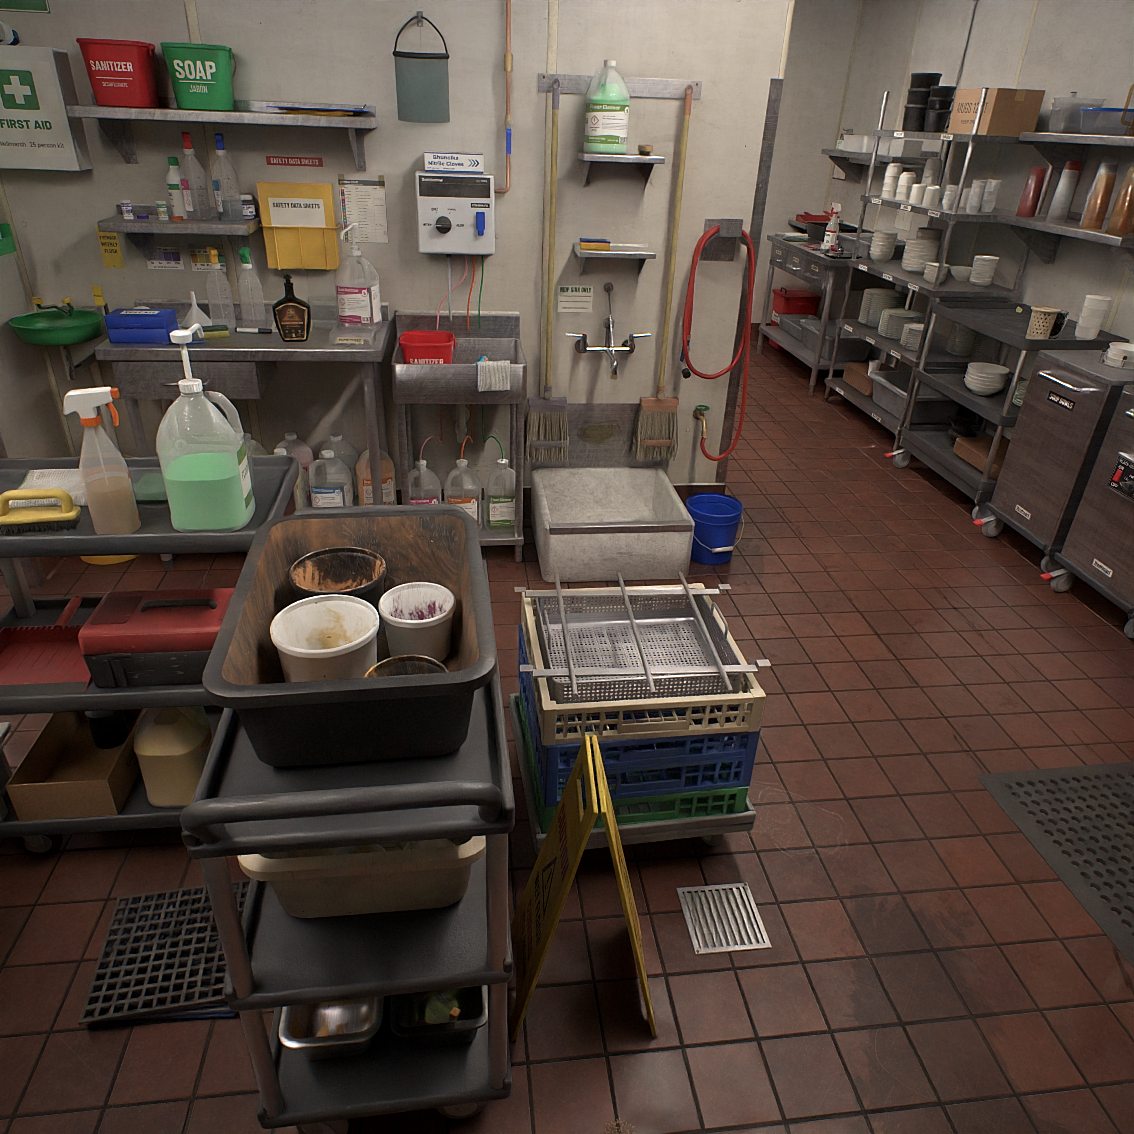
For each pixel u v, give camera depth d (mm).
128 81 2624
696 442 3722
